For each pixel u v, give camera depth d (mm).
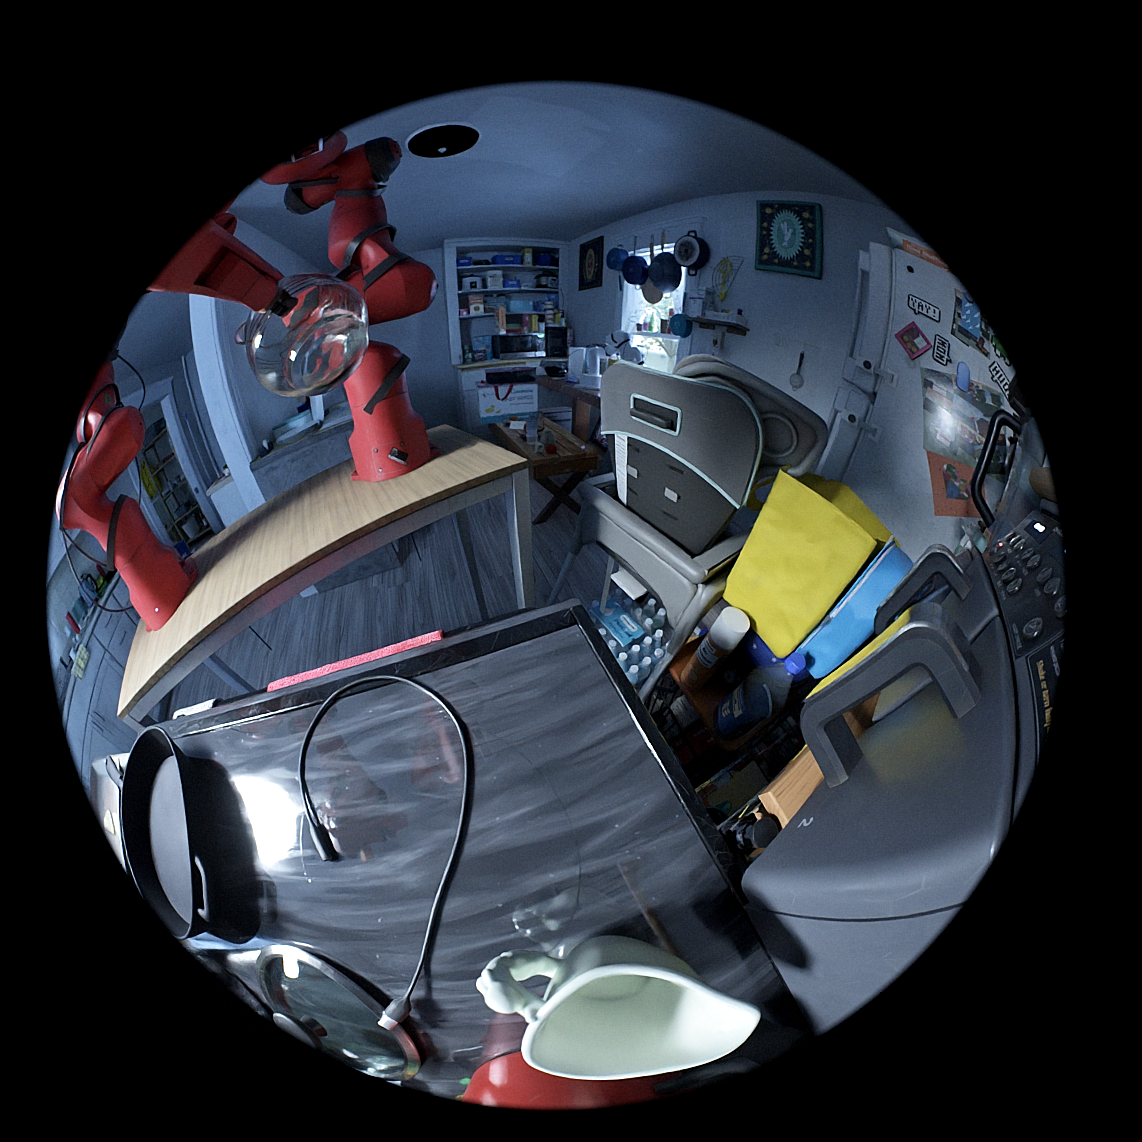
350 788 172
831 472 563
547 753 207
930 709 70
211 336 334
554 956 101
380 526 386
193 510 2026
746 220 531
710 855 146
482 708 230
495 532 1924
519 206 1000
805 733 140
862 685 100
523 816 174
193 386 1104
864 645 545
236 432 735
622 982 80
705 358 362
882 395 322
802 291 634
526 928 117
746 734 581
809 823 100
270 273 56
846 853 54
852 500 451
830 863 57
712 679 687
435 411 3155
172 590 235
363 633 1358
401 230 1026
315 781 169
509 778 193
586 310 2271
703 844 153
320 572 353
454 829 164
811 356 834
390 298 267
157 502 1479
